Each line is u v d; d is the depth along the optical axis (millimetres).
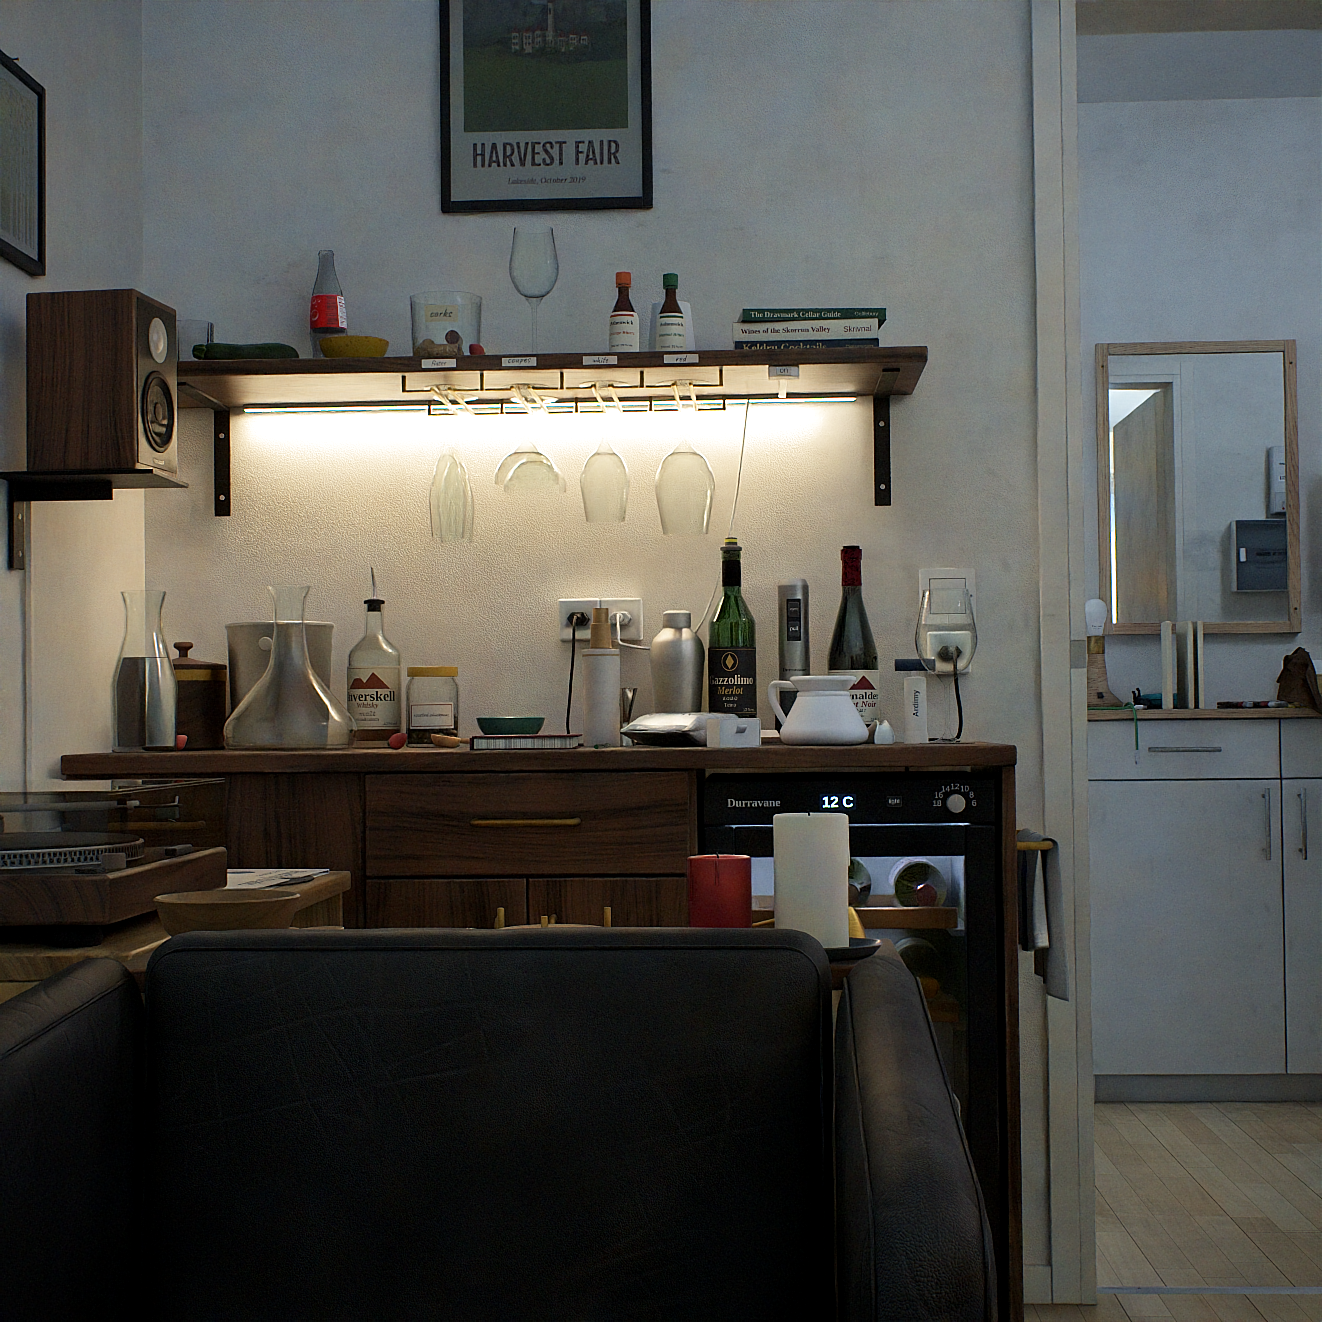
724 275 3388
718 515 3378
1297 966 4963
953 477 3360
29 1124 1417
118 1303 1602
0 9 2801
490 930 1671
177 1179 1615
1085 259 5390
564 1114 1598
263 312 3425
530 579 3391
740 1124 1589
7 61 2772
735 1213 1581
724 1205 1582
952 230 3371
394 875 2915
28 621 2857
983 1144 2890
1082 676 3327
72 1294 1501
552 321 3400
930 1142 1085
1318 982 4959
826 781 2914
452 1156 1599
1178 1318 3221
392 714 3281
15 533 2805
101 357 2742
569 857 2901
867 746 2900
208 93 3439
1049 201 3350
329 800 2943
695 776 2915
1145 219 5385
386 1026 1616
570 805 2903
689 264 3391
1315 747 4974
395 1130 1605
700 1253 1578
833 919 1753
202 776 2953
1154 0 3353
